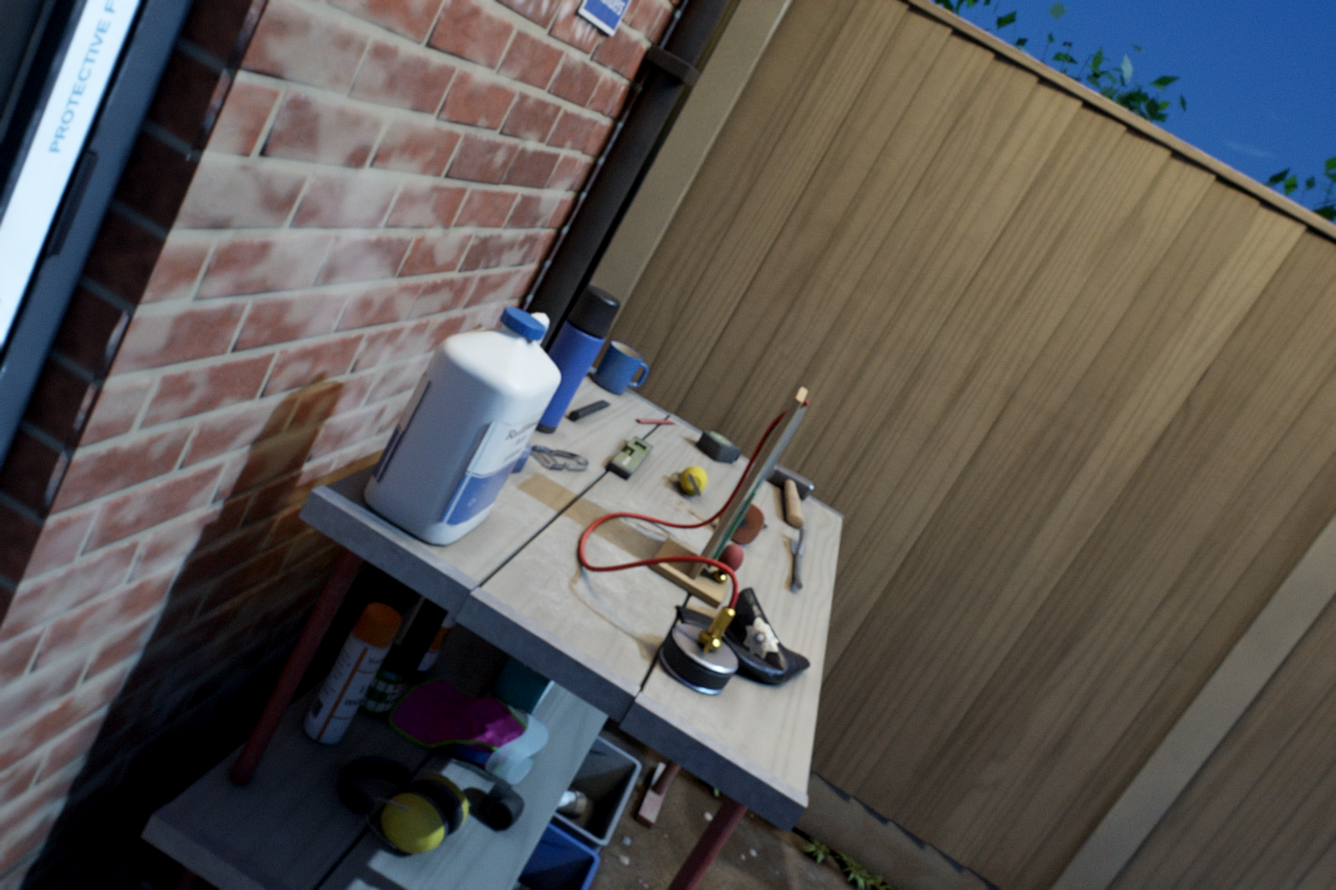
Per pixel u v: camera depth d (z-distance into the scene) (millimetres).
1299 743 2486
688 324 2581
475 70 1356
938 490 2534
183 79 923
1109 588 2500
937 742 2633
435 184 1436
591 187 2066
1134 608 2500
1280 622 2425
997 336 2460
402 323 1609
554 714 2147
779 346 2551
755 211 2509
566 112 1761
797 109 2458
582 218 2068
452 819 1645
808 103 2450
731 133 2492
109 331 975
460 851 1674
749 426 2592
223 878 1436
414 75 1209
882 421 2538
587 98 1823
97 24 827
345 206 1231
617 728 2728
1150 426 2427
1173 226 2351
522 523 1553
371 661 1692
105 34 840
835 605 2628
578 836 2063
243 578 1580
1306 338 2344
